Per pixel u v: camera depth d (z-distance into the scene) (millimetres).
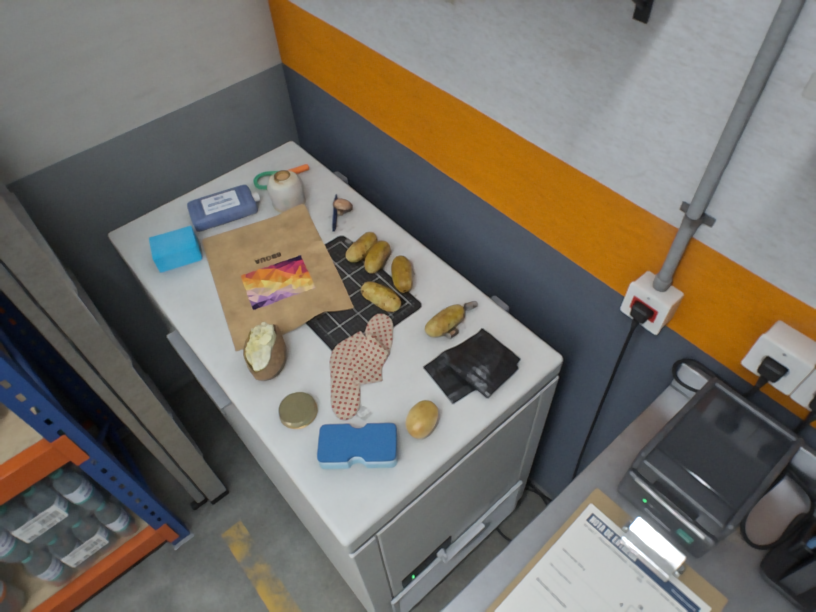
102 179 1490
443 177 1313
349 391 1138
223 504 1877
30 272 1013
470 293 1284
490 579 875
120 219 1589
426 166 1344
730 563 876
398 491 1015
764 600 844
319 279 1321
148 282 1340
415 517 1135
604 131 897
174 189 1645
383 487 1020
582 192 1004
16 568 1643
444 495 1181
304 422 1088
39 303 1060
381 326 1231
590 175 968
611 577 867
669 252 896
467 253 1413
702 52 717
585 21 819
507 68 982
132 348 1887
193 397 2127
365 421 1101
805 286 779
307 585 1717
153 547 1729
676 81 763
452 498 1237
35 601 1588
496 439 1192
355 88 1400
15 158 1326
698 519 819
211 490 1818
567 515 929
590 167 959
